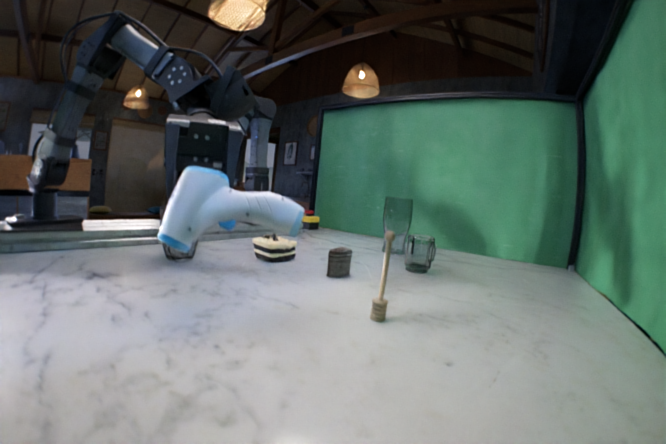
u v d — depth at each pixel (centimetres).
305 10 439.2
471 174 84.4
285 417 14.2
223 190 27.5
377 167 106.9
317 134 121.9
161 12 335.1
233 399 15.1
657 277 18.8
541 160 69.0
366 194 109.6
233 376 17.6
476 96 78.9
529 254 72.4
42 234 33.1
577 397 12.7
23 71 258.1
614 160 37.3
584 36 143.7
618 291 30.4
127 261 39.6
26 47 174.6
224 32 438.4
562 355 19.5
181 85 34.7
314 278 45.6
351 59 484.3
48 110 331.1
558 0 87.0
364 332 27.4
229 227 27.3
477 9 182.4
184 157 31.6
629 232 29.5
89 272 30.7
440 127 89.8
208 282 37.1
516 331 26.6
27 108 293.1
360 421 14.3
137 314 23.4
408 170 98.1
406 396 16.8
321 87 533.3
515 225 75.0
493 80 324.5
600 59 34.3
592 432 8.5
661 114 17.2
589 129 52.6
